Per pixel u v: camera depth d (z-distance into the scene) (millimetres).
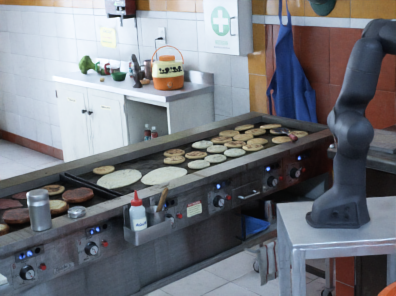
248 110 4367
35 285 2320
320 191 3468
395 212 2489
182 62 4516
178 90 4466
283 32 3851
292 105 4000
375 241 2274
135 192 2422
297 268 2294
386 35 2271
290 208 2587
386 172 2929
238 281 3864
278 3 3982
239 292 3740
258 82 4246
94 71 5408
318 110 3932
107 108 4847
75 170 2926
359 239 2284
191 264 2842
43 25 6110
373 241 2274
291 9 3919
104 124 4925
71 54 5857
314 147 3183
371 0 3511
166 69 4429
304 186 3543
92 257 2455
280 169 3051
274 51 4088
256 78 4251
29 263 2290
